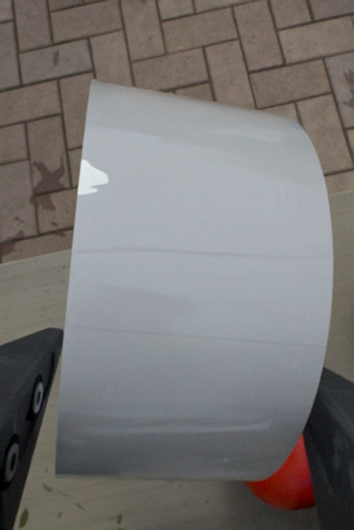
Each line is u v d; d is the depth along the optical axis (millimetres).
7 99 1271
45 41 1305
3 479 66
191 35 1280
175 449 85
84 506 268
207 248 76
